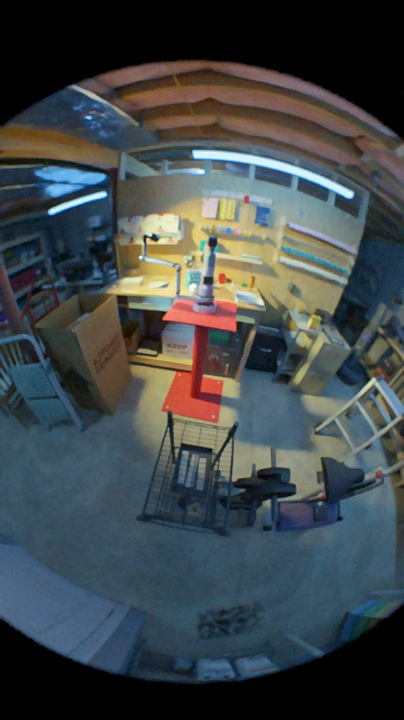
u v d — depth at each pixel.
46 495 0.918
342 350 1.362
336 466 0.589
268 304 1.805
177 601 0.523
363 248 2.158
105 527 0.869
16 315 0.715
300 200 0.963
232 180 0.980
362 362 2.144
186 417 1.599
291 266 1.454
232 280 1.701
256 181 0.942
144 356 1.915
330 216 0.967
